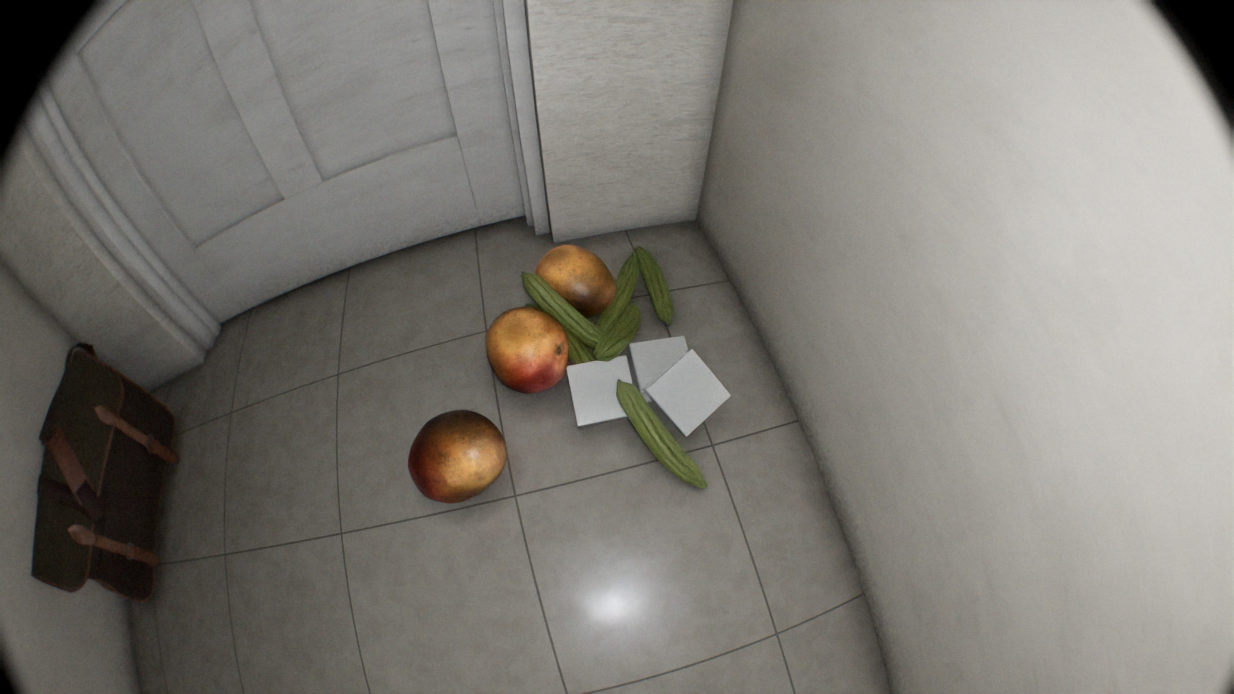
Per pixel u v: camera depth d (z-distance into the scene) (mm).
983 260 275
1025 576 272
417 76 522
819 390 610
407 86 531
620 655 542
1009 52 150
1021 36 129
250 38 300
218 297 699
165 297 558
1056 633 223
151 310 532
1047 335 228
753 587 584
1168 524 118
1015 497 287
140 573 448
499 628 552
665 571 593
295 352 734
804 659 536
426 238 835
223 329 764
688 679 528
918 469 427
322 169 599
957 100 226
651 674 531
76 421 337
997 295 271
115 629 385
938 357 365
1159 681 87
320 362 724
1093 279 170
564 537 611
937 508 401
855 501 570
